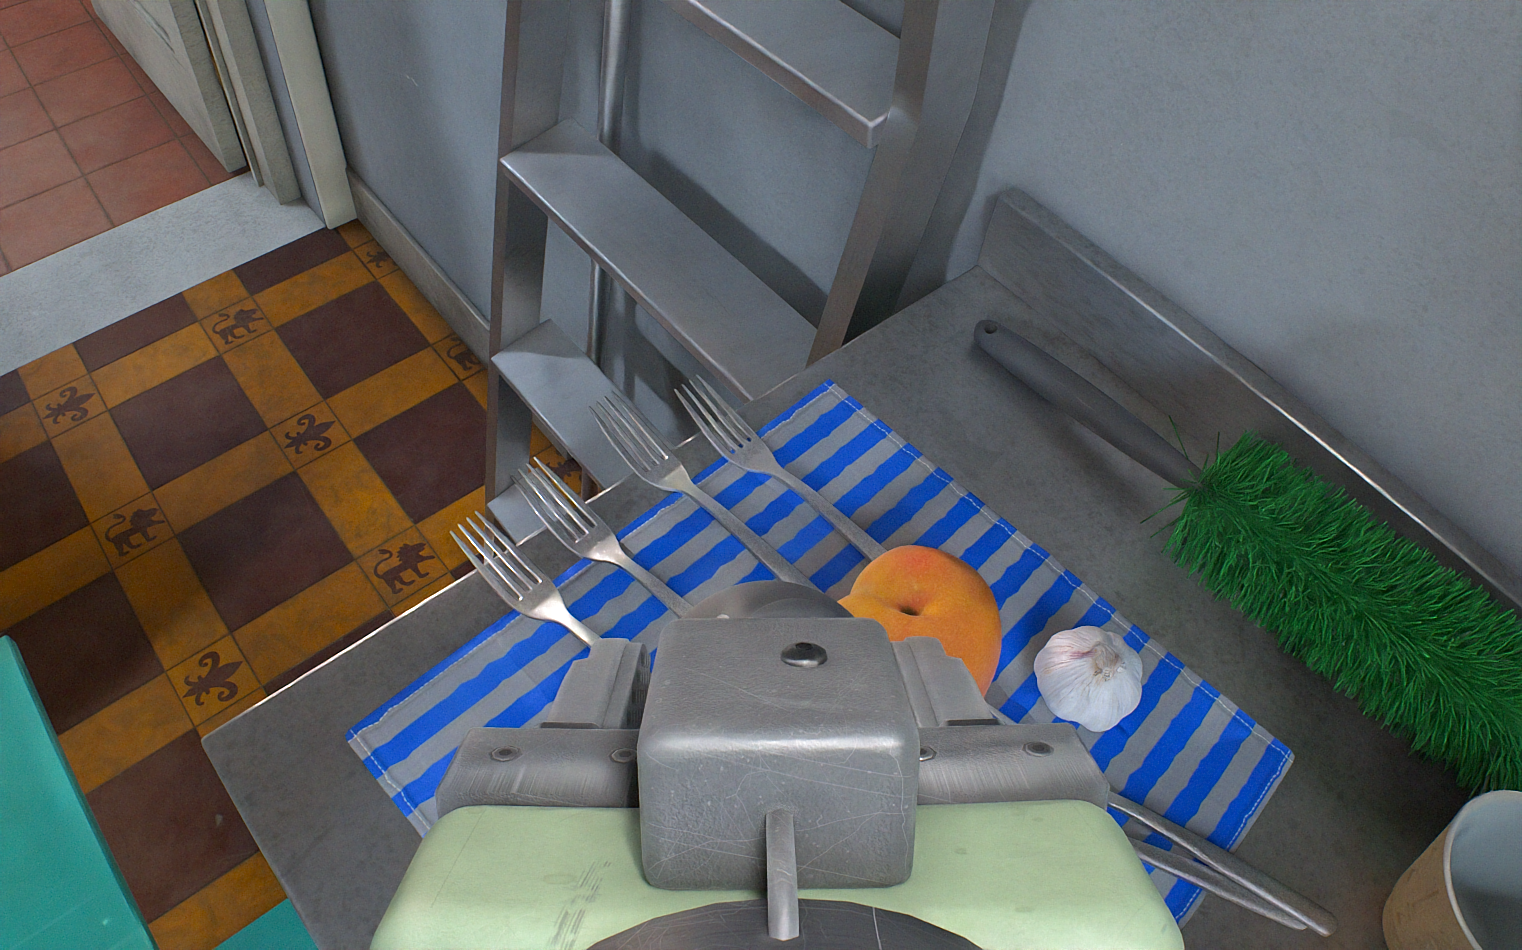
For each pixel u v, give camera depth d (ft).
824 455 1.862
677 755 0.361
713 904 0.333
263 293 5.680
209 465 4.943
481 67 3.793
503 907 0.364
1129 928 0.356
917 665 0.637
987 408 1.976
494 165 4.156
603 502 1.756
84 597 4.430
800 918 0.324
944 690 0.595
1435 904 1.251
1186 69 1.663
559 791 0.449
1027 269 2.112
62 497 4.731
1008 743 0.492
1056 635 1.579
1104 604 1.729
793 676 0.407
